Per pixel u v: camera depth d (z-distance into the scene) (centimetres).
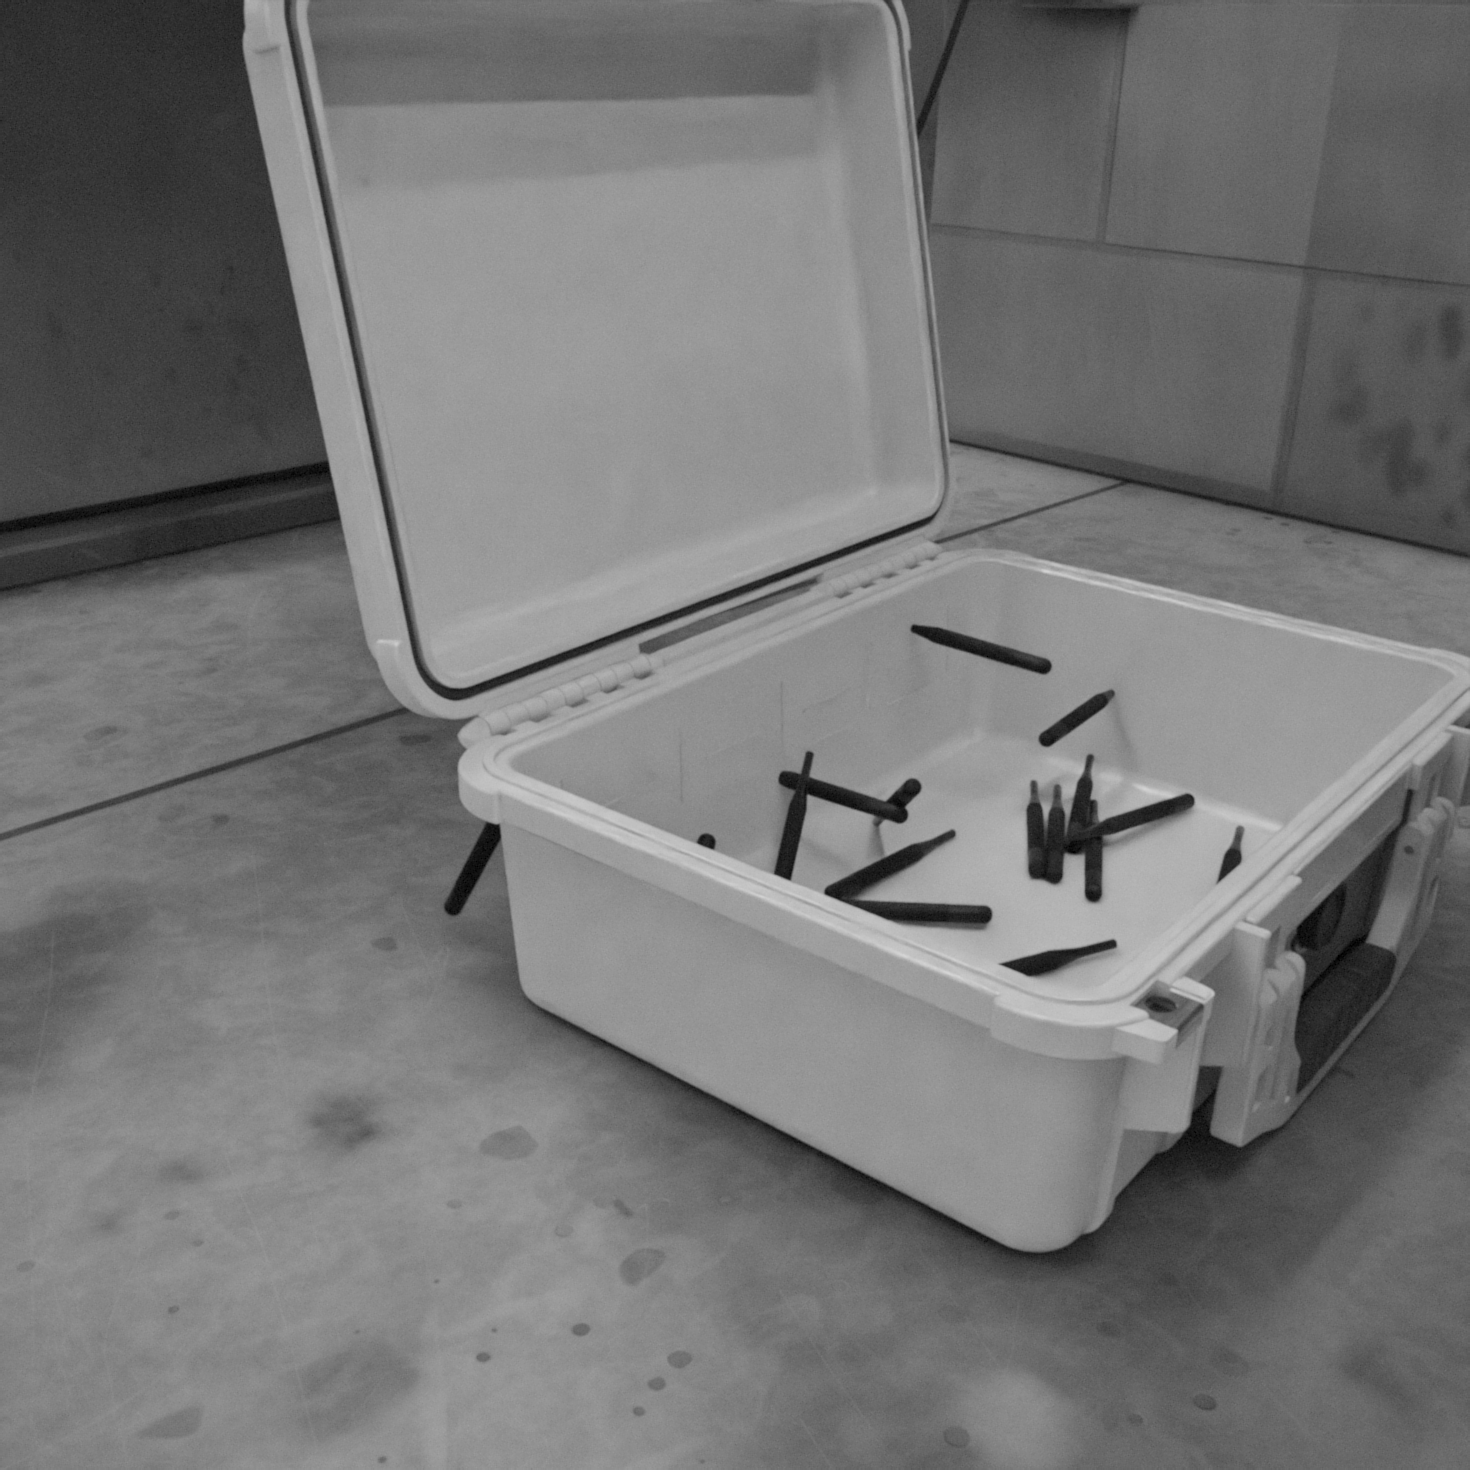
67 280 114.7
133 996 68.0
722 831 76.8
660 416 79.9
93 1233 54.7
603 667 71.6
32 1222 55.1
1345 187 128.5
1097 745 88.8
